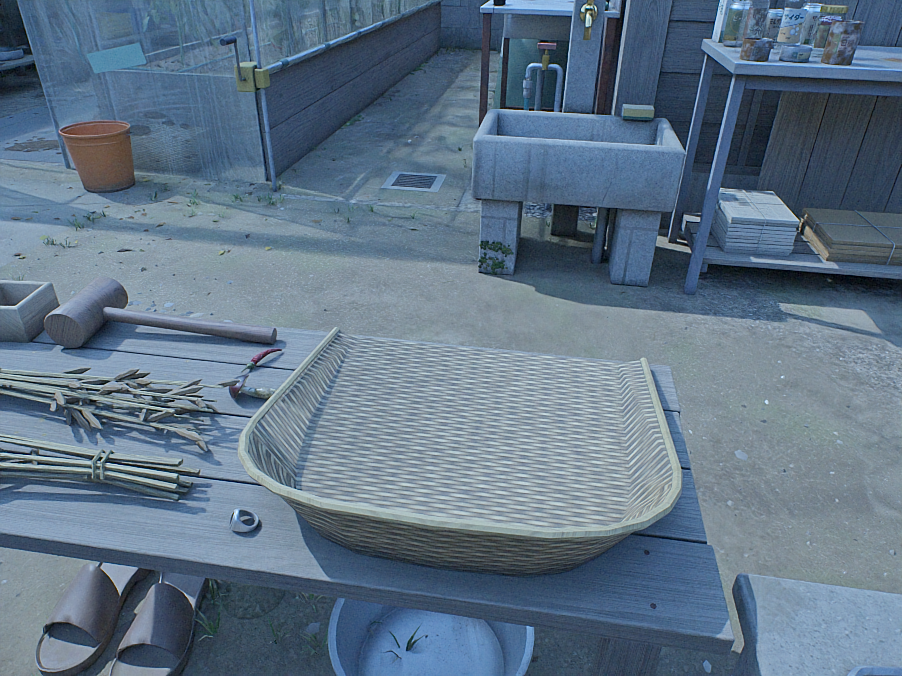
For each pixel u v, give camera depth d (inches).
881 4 80.19
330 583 23.48
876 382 66.45
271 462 26.24
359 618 40.06
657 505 22.89
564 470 28.35
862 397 64.15
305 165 125.84
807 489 52.97
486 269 85.93
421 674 38.72
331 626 37.19
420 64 229.52
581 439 30.16
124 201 106.66
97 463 26.18
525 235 97.97
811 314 78.62
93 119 152.71
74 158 106.86
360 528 22.34
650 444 27.88
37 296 36.98
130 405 29.11
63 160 125.00
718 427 59.59
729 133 71.87
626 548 24.95
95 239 93.13
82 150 105.22
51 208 103.22
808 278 87.24
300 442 29.41
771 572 45.83
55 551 25.06
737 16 75.34
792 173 91.88
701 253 79.34
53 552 25.12
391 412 31.58
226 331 36.53
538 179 77.54
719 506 51.14
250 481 27.62
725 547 47.66
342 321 74.65
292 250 91.36
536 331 73.68
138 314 36.81
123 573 43.19
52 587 43.47
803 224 87.85
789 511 50.84
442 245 94.04
